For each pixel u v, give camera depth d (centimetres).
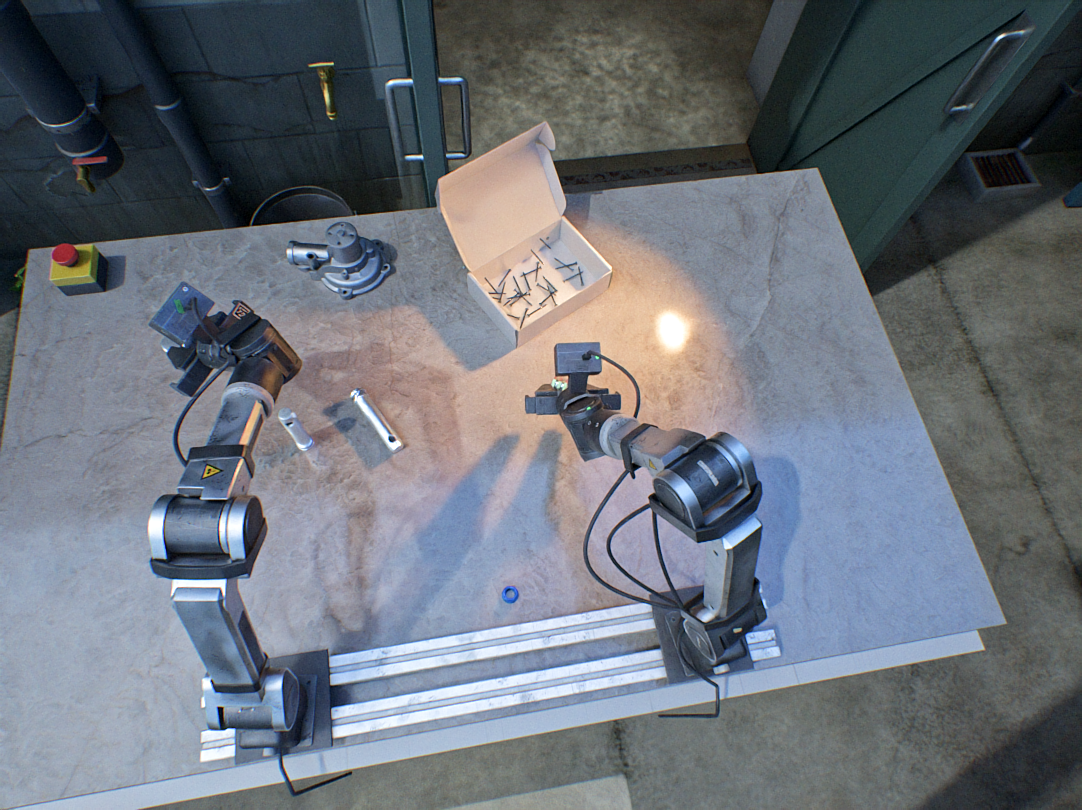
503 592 109.3
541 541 114.2
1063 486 207.5
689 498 71.9
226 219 208.4
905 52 166.1
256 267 132.6
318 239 135.8
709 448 74.9
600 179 245.5
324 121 193.2
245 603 108.1
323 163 207.0
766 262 138.6
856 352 131.3
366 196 222.5
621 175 246.7
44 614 106.1
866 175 188.6
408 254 135.3
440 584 110.7
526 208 128.1
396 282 132.7
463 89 123.9
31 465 115.3
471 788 168.8
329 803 166.1
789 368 129.2
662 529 115.9
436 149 131.0
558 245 137.7
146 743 99.9
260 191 213.0
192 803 164.8
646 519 116.5
